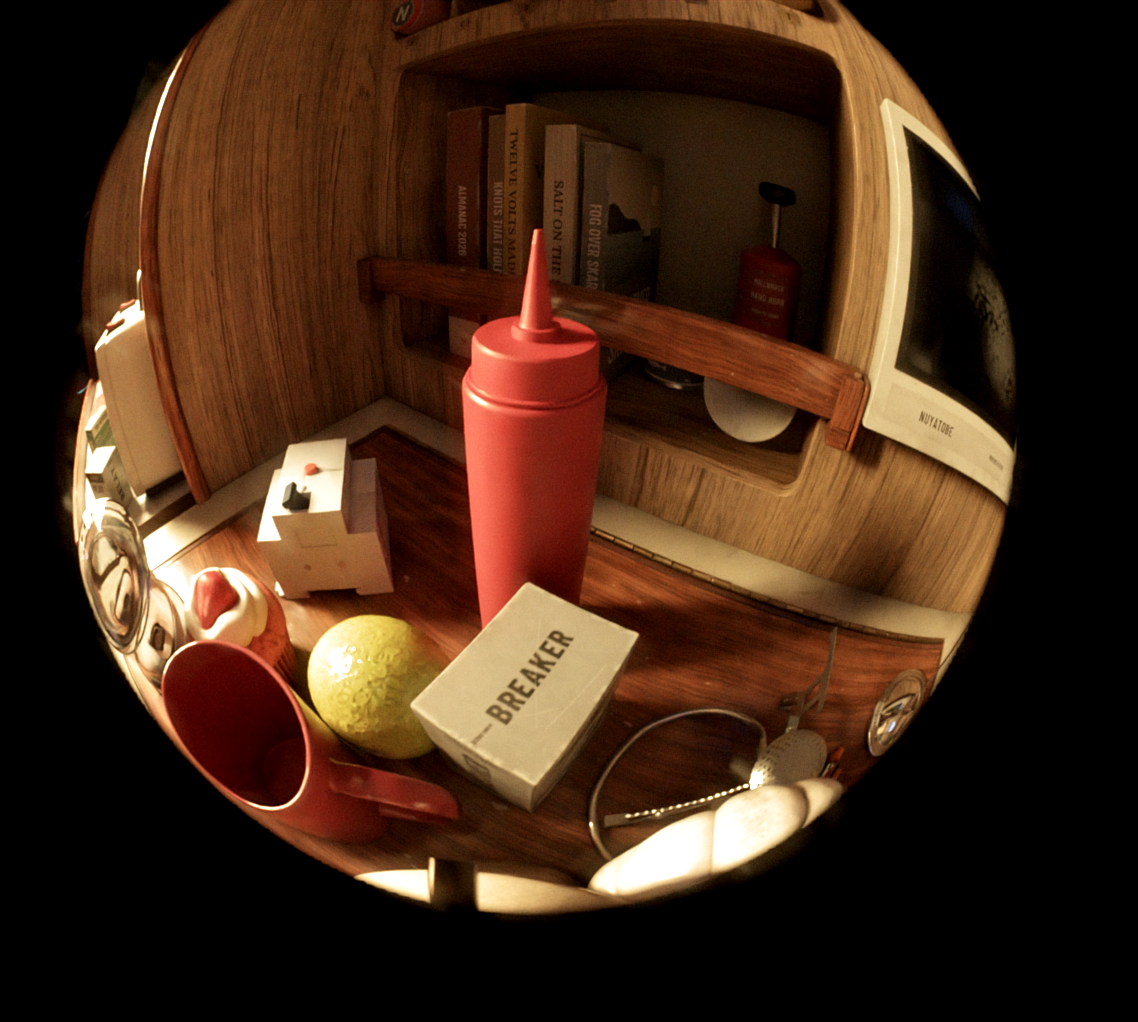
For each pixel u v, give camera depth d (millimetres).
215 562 243
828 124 291
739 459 295
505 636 139
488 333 155
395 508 326
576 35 241
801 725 149
